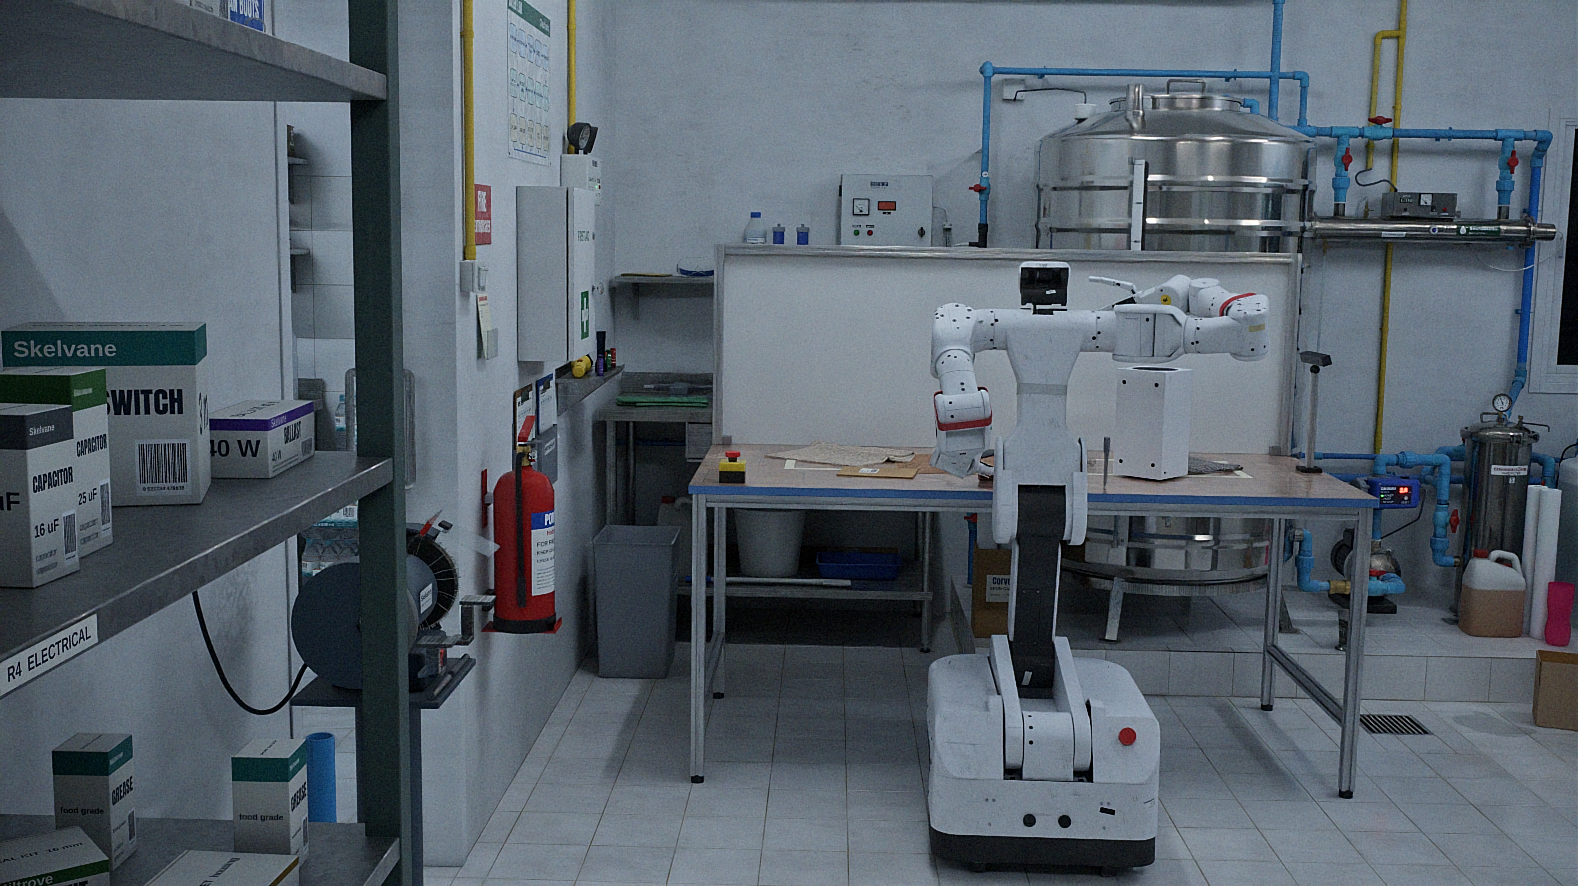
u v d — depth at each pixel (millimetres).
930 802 3664
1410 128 5845
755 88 5879
